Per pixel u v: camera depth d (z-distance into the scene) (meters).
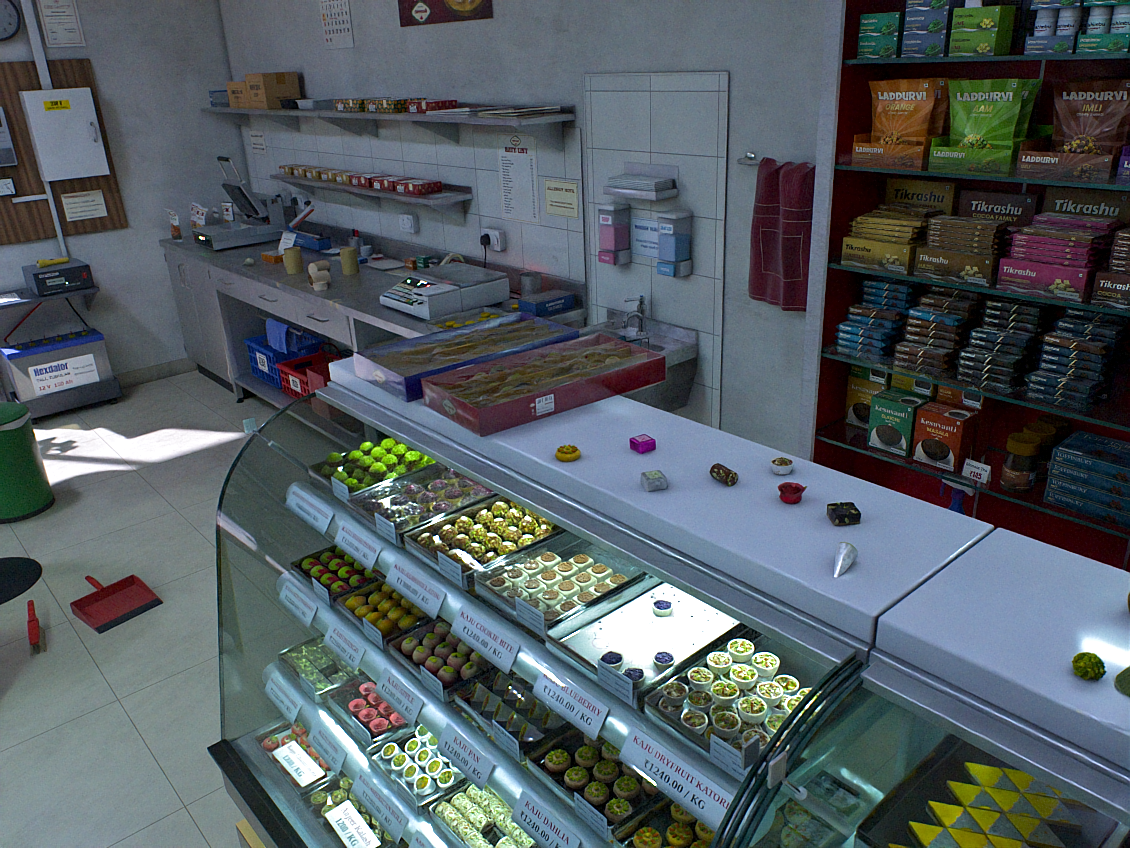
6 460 3.905
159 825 2.360
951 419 2.279
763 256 2.783
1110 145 1.909
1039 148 2.015
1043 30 1.856
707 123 2.888
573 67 3.281
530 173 3.629
